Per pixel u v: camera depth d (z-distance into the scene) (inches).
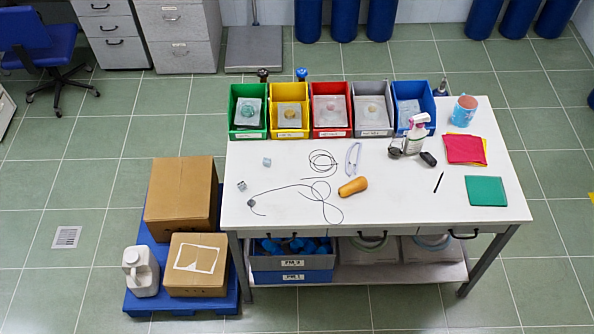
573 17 159.61
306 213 73.86
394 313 99.84
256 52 146.53
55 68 132.98
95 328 98.36
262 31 152.82
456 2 153.99
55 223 113.67
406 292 102.62
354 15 145.54
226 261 96.76
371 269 96.59
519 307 100.44
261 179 77.87
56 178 121.75
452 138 82.30
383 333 97.34
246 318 99.41
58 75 134.83
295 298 101.97
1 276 105.51
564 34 155.80
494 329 97.67
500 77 143.52
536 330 97.50
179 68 142.58
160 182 102.05
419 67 146.50
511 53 150.20
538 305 100.68
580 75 143.82
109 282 104.48
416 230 77.02
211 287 92.57
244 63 143.47
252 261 85.93
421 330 97.65
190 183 101.88
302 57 149.72
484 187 76.01
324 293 102.61
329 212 73.94
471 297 101.84
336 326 98.27
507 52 150.51
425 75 144.29
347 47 152.54
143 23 129.26
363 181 74.82
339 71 145.64
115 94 140.21
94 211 115.64
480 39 153.10
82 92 140.82
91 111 136.07
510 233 78.29
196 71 143.68
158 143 128.63
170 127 132.13
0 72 146.17
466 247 109.06
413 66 146.80
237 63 143.49
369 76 144.18
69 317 99.80
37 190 119.52
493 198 74.78
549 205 115.79
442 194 75.84
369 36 153.40
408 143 78.05
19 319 99.62
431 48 151.95
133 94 140.16
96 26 131.13
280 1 152.35
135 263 89.79
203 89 141.24
